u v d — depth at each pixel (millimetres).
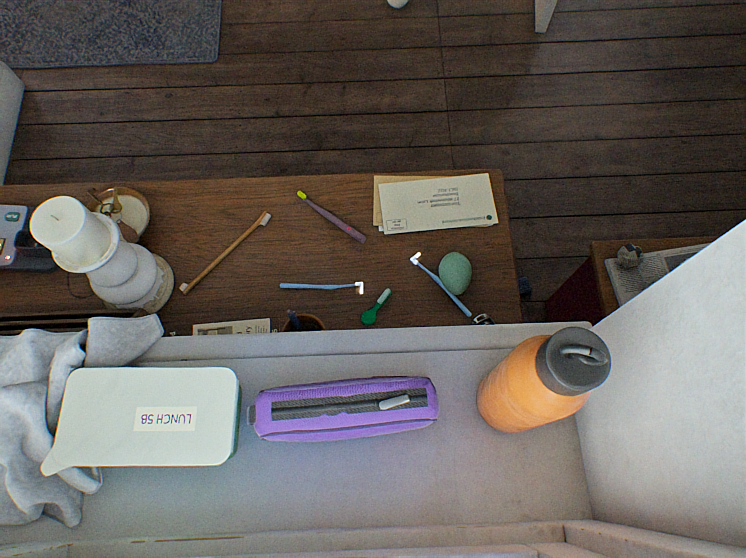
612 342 517
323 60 2200
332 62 2196
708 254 368
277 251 1040
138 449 550
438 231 1051
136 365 642
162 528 581
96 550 534
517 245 1909
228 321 992
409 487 593
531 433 611
